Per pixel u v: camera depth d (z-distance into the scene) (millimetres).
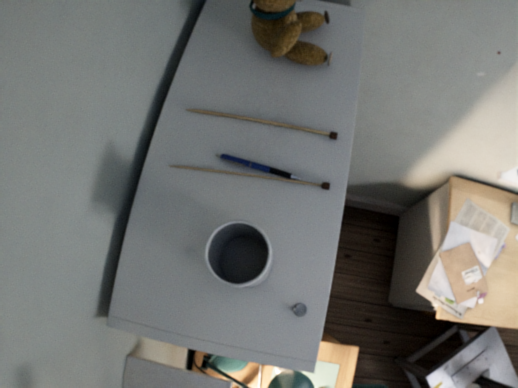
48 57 262
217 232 393
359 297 1882
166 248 486
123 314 470
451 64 678
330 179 503
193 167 502
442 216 1312
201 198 498
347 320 1862
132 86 451
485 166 1124
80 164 375
